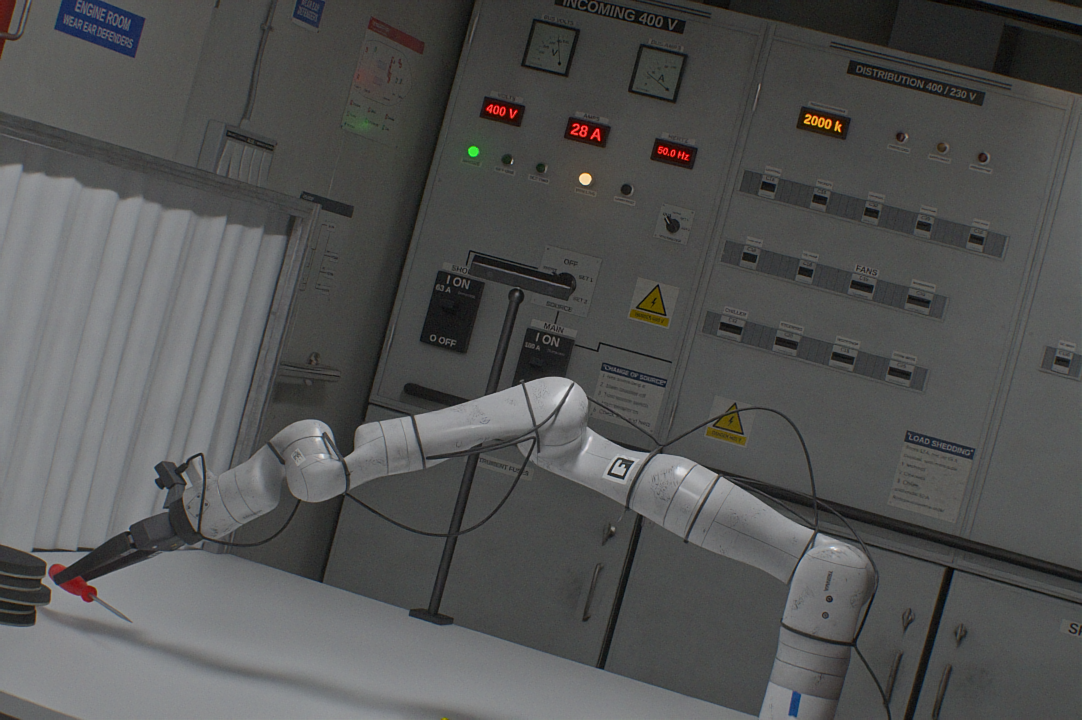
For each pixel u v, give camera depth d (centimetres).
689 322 594.4
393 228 616.2
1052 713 567.2
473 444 345.0
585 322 601.1
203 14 485.3
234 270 452.3
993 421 574.3
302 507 607.7
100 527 428.7
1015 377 573.4
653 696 432.3
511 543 603.2
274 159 544.5
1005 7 579.7
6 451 391.2
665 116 598.3
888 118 584.0
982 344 575.8
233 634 380.0
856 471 582.2
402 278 613.9
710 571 590.0
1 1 396.0
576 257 602.1
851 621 335.3
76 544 419.8
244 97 523.4
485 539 605.0
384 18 578.9
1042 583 569.1
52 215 387.8
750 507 343.1
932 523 576.9
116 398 425.1
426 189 613.4
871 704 578.4
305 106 552.1
